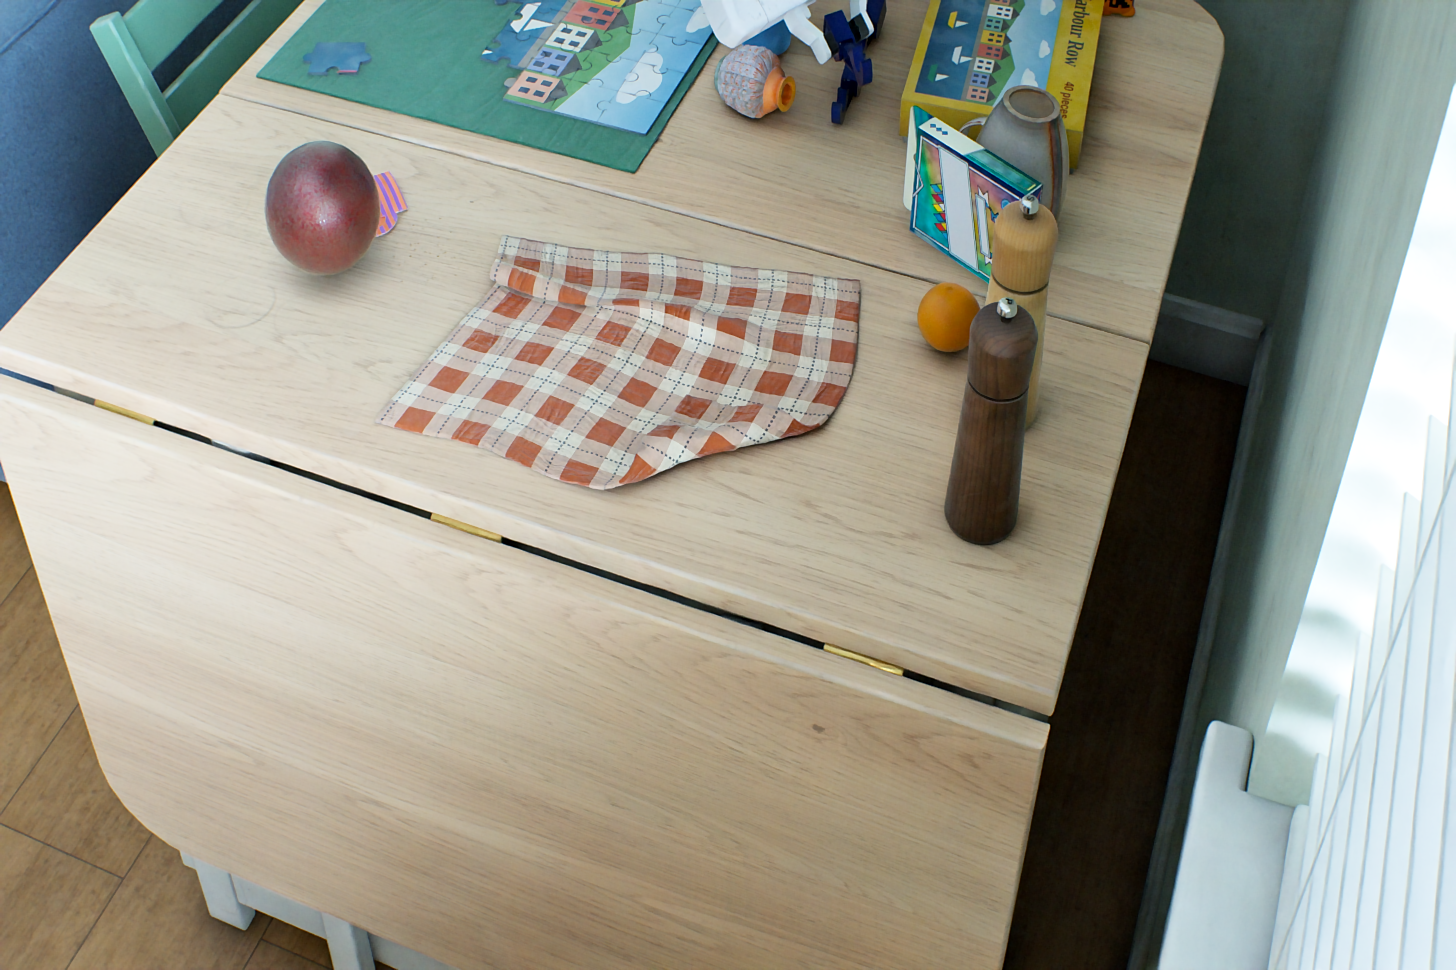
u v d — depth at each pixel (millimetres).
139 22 1837
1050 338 1453
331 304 1465
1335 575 901
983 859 1296
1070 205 1571
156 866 1998
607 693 1345
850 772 1293
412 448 1353
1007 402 1219
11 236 2107
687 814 1399
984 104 1593
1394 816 657
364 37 1731
